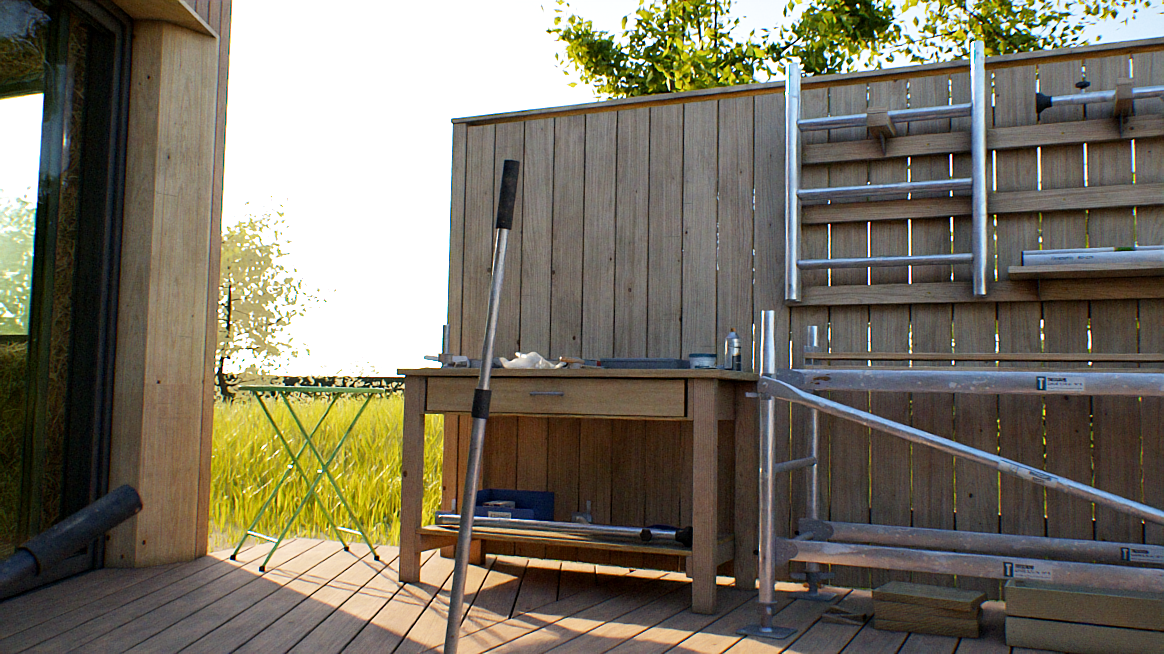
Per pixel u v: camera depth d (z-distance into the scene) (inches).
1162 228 134.28
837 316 150.98
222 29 177.28
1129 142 136.71
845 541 147.91
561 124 172.83
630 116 167.60
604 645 114.32
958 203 143.46
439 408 151.28
